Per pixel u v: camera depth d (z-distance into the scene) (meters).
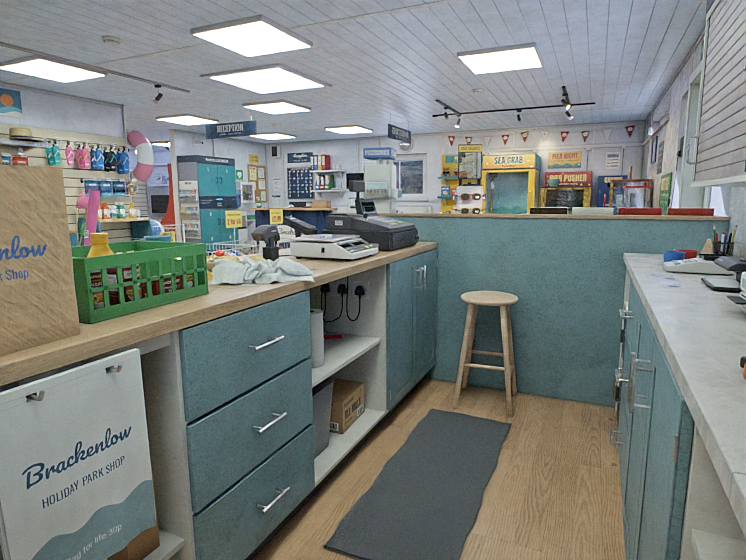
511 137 7.938
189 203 7.909
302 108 5.916
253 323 1.417
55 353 0.891
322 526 1.758
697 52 3.506
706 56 1.996
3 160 4.489
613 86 4.959
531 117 6.868
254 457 1.460
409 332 2.666
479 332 3.006
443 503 1.878
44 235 0.913
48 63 3.882
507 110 6.210
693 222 2.450
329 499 1.917
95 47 3.597
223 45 3.466
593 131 7.422
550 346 2.838
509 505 1.873
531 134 7.803
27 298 0.890
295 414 1.655
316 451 2.016
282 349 1.561
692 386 0.753
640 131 7.162
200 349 1.228
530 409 2.723
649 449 1.147
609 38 3.457
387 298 2.373
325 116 6.706
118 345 1.010
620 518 1.791
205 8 2.878
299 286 1.628
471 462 2.170
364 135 8.754
